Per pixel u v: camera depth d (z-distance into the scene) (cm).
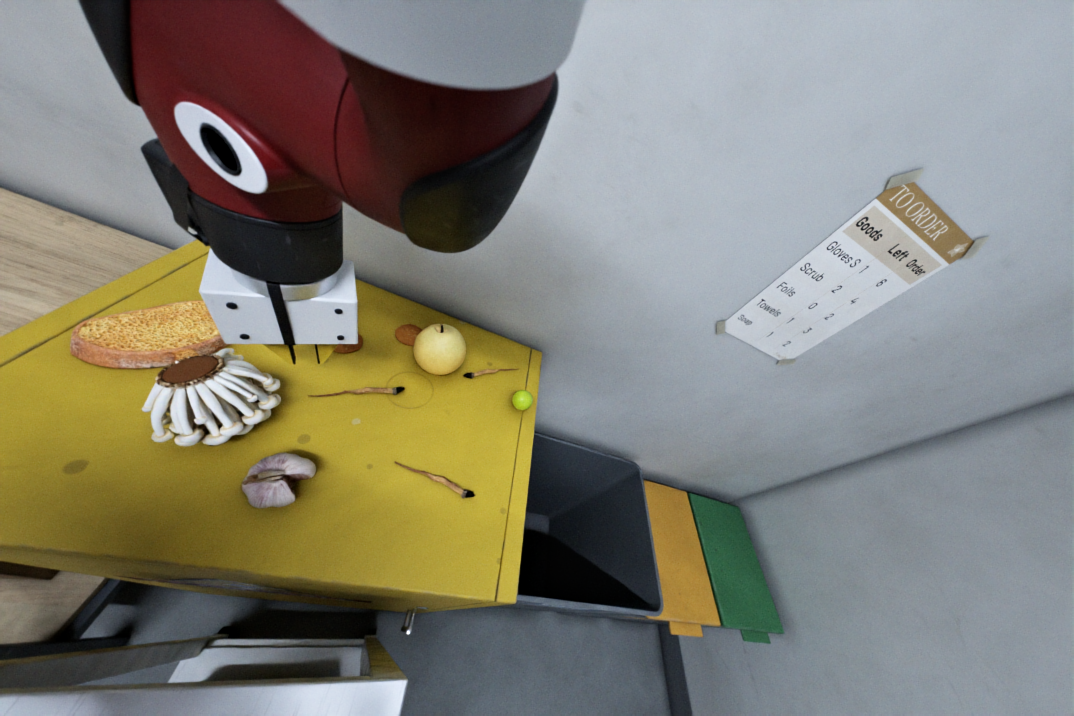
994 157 36.7
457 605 46.5
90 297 34.9
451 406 47.7
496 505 41.6
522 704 102.7
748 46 31.2
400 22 5.7
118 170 44.2
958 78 32.0
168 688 22.2
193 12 11.0
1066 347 57.2
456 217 12.6
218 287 21.8
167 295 38.8
